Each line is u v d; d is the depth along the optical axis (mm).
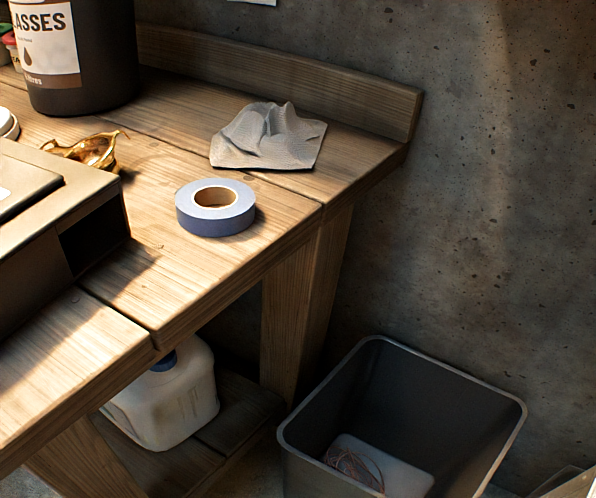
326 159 604
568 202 587
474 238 706
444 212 707
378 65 614
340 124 672
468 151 625
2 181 398
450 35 536
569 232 612
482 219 678
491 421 886
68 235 474
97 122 652
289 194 548
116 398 777
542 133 552
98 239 472
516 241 668
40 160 439
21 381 355
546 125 543
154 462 932
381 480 1110
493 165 617
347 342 1042
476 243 709
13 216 378
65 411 356
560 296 680
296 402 1097
